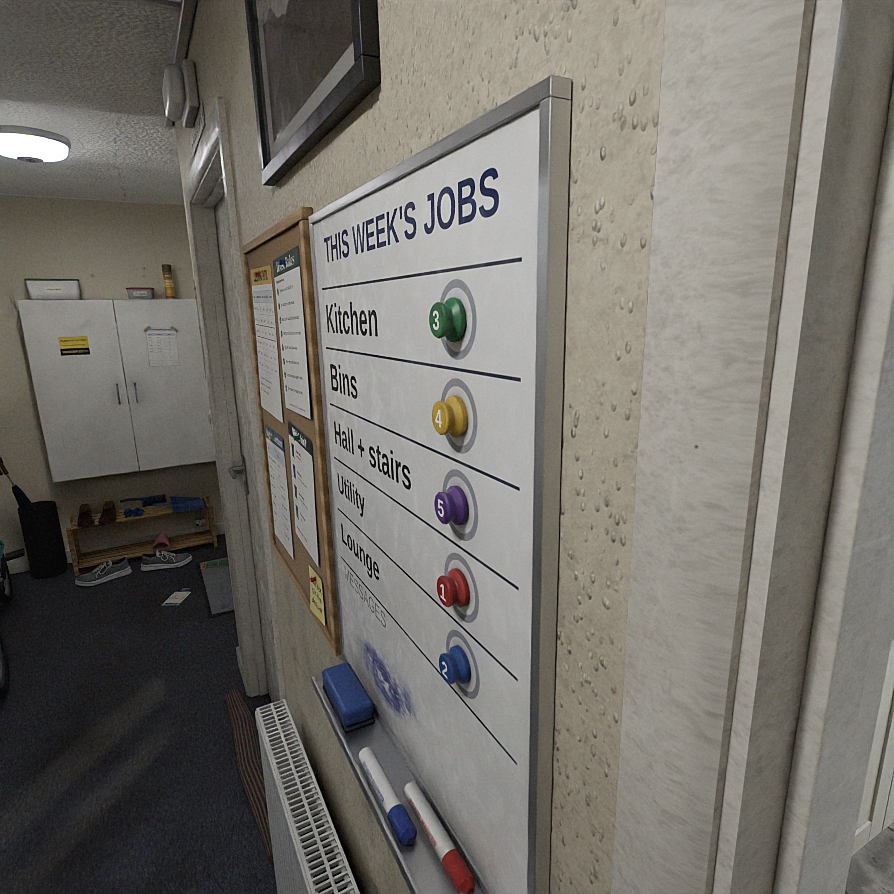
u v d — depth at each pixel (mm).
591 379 314
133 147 2449
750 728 253
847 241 214
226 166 1198
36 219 3381
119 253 3611
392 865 803
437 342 445
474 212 374
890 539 281
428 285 446
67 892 1627
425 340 464
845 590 245
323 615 915
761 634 242
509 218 341
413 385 496
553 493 347
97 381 3507
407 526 552
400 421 533
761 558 237
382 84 499
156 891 1624
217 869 1685
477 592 441
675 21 224
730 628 247
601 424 311
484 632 439
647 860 303
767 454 229
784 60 196
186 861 1712
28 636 2944
